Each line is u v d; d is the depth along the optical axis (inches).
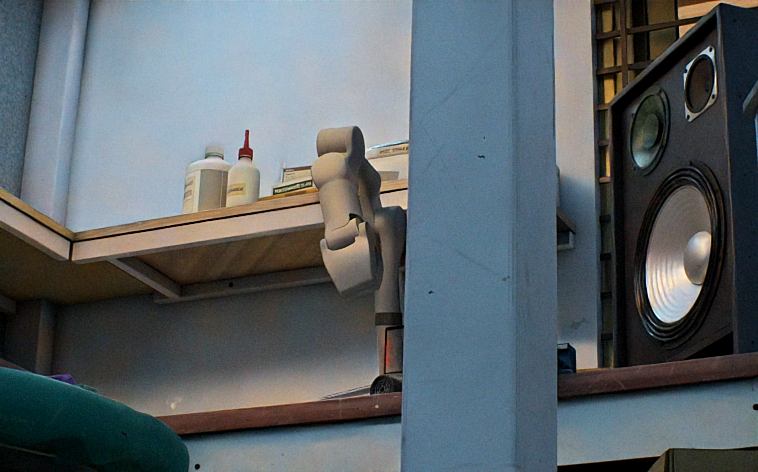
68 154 161.93
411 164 57.46
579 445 95.29
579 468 111.76
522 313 54.37
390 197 129.62
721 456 78.75
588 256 135.51
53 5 167.38
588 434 95.28
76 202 160.50
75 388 50.88
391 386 103.17
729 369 92.41
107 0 167.60
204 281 149.60
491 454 52.63
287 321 145.77
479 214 55.66
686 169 109.96
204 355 148.31
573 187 138.15
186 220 137.03
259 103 154.90
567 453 95.45
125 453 52.03
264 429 104.58
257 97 155.24
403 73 149.13
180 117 158.40
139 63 162.89
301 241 139.98
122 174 159.16
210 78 158.40
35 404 49.74
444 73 58.09
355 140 116.78
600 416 95.33
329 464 101.81
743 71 106.40
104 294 153.67
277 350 145.23
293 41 155.61
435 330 54.94
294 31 155.95
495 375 53.48
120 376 151.50
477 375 53.75
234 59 157.92
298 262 144.49
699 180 107.86
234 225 135.07
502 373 53.40
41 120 162.81
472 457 52.87
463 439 53.22
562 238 135.89
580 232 136.53
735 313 100.35
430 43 58.76
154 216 155.82
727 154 104.01
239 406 145.01
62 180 160.50
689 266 110.08
